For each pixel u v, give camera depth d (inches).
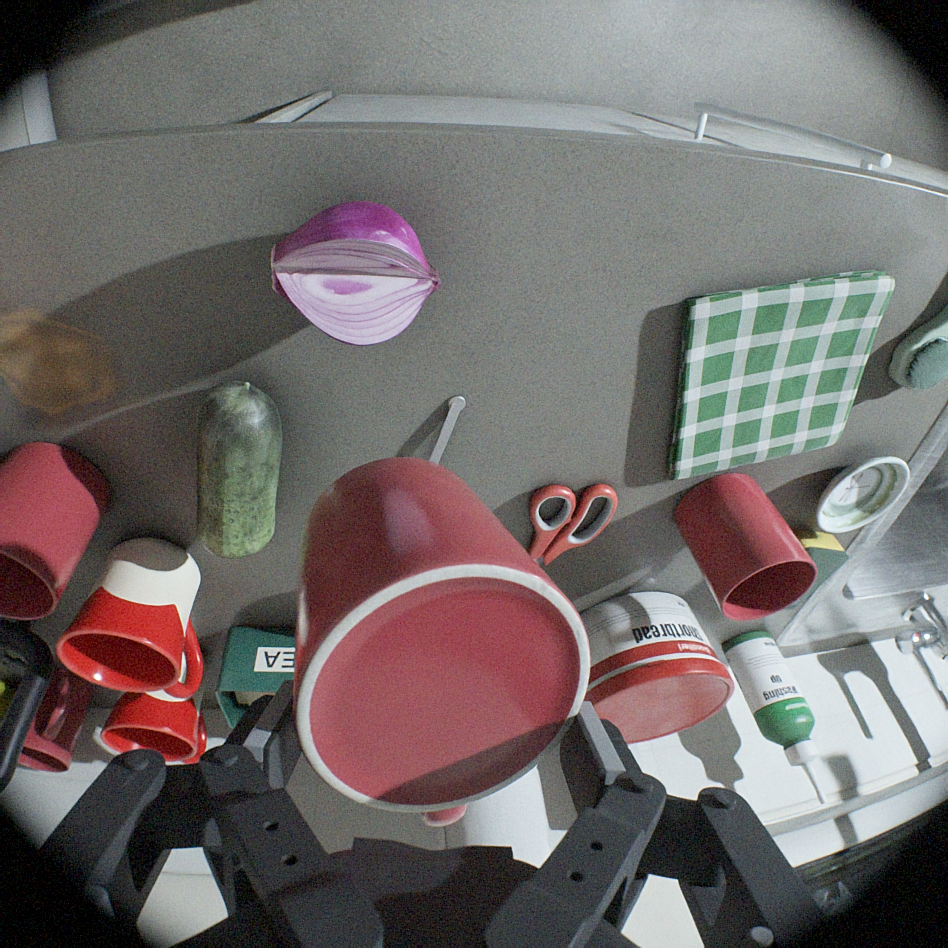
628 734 21.48
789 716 21.39
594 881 3.10
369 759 5.15
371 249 9.20
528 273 11.99
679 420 15.05
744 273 12.53
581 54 37.01
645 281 12.43
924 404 16.21
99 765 21.33
